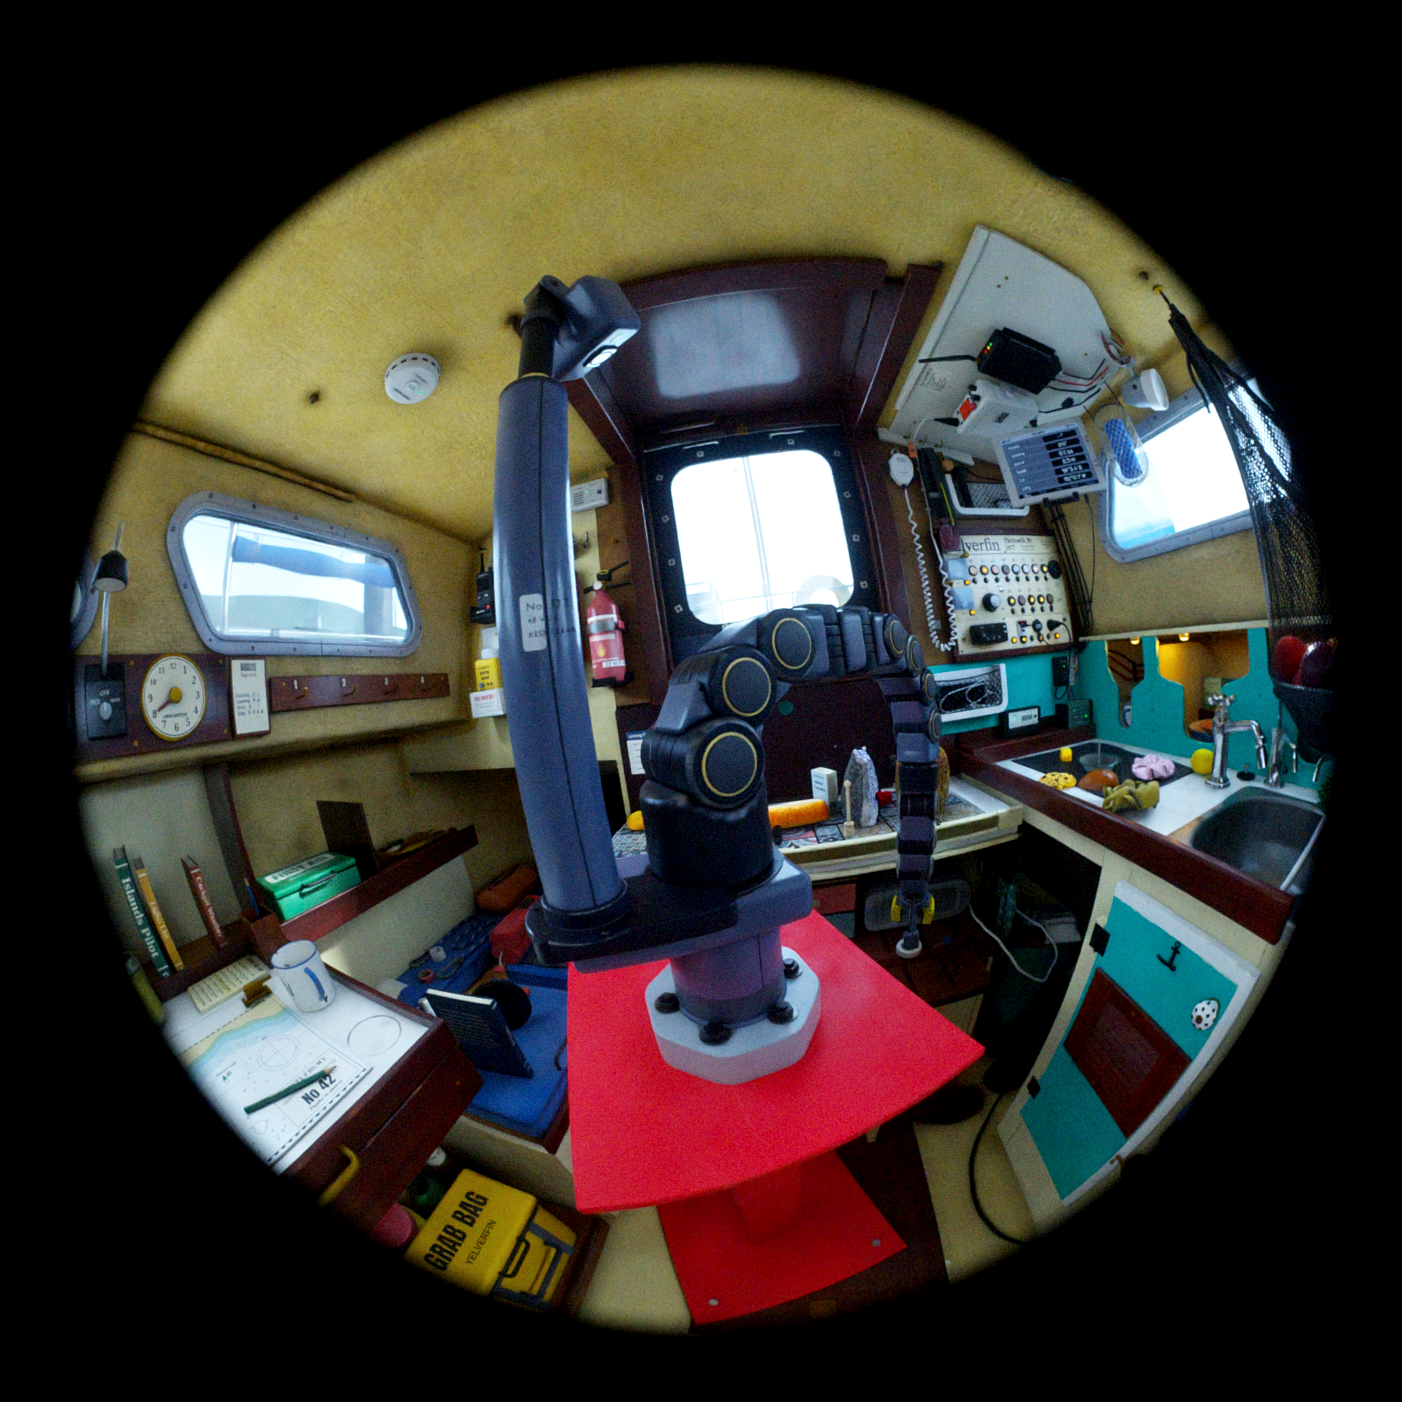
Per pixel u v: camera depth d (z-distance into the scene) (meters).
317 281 0.151
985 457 0.835
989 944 0.611
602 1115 0.200
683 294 0.432
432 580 0.914
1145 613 0.564
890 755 0.934
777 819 0.780
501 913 1.127
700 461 1.004
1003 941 0.665
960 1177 0.322
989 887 0.764
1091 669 0.787
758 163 0.191
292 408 0.310
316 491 0.496
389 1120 0.164
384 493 0.655
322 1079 0.161
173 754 0.245
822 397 0.877
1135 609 0.595
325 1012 0.268
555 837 0.213
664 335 0.619
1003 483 0.810
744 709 0.278
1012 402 0.536
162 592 0.207
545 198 0.210
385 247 0.173
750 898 0.252
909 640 0.424
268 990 0.247
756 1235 0.284
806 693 0.955
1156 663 0.535
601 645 0.940
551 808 0.212
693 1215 0.379
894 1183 0.378
